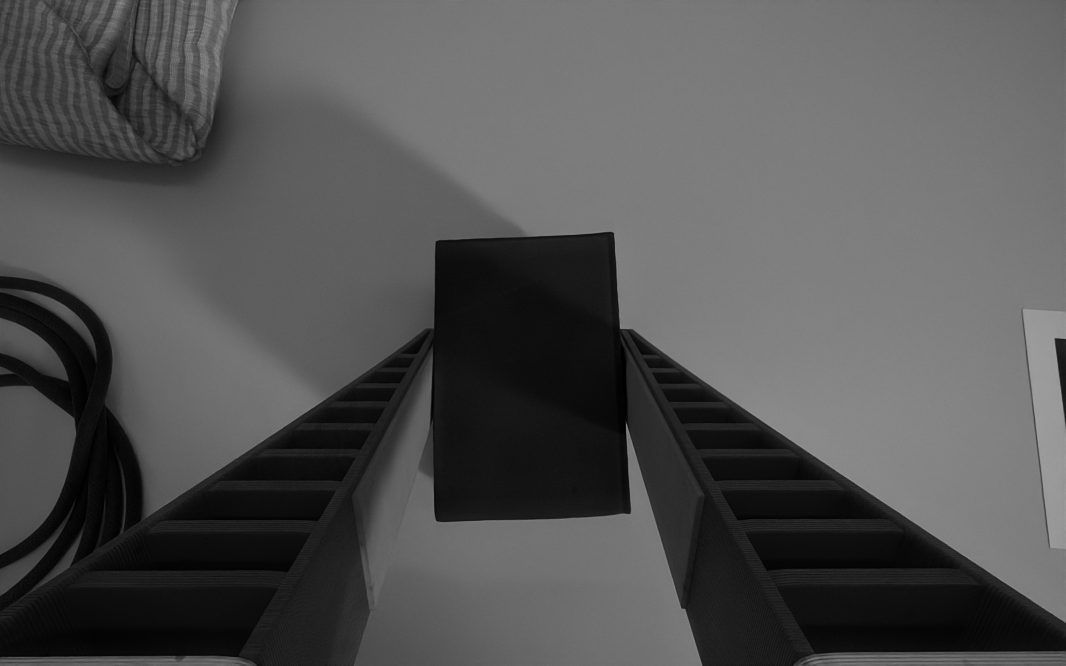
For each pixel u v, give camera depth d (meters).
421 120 0.206
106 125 0.172
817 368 0.186
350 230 0.197
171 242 0.197
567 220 0.197
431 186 0.200
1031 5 0.214
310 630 0.062
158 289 0.193
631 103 0.207
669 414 0.100
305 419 0.097
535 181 0.200
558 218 0.197
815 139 0.203
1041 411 0.182
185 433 0.183
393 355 0.130
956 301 0.190
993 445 0.180
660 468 0.100
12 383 0.183
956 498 0.177
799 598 0.061
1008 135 0.203
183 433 0.183
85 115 0.170
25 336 0.190
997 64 0.209
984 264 0.193
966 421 0.182
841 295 0.191
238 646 0.063
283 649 0.056
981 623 0.061
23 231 0.198
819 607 0.062
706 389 0.112
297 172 0.202
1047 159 0.201
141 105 0.187
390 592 0.172
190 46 0.188
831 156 0.202
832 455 0.180
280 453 0.086
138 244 0.197
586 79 0.209
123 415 0.184
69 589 0.059
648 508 0.177
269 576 0.061
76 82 0.167
